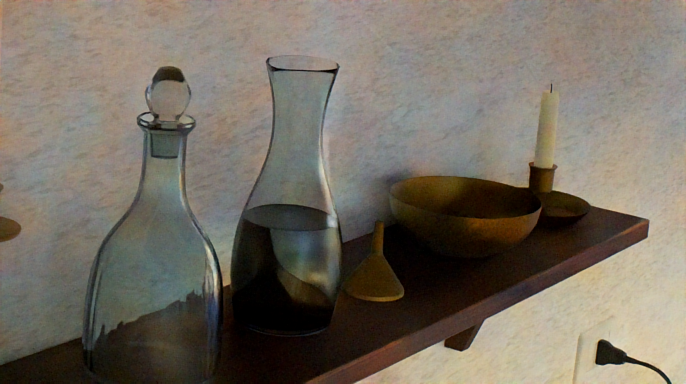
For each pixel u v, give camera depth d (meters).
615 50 2.320
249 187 1.694
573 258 1.830
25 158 1.437
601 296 2.423
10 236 1.238
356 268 1.689
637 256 2.505
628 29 2.344
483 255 1.780
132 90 1.531
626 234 1.934
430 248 1.793
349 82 1.805
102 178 1.518
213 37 1.611
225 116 1.645
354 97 1.818
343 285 1.687
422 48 1.912
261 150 1.700
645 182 2.481
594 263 1.876
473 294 1.692
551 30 2.156
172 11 1.557
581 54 2.237
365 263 1.679
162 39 1.553
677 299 2.669
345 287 1.680
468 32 1.988
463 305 1.658
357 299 1.662
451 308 1.648
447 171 2.002
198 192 1.631
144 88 1.544
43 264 1.476
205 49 1.604
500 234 1.750
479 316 1.676
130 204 1.555
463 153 2.025
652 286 2.574
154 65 1.550
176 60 1.573
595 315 2.418
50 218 1.473
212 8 1.602
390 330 1.581
